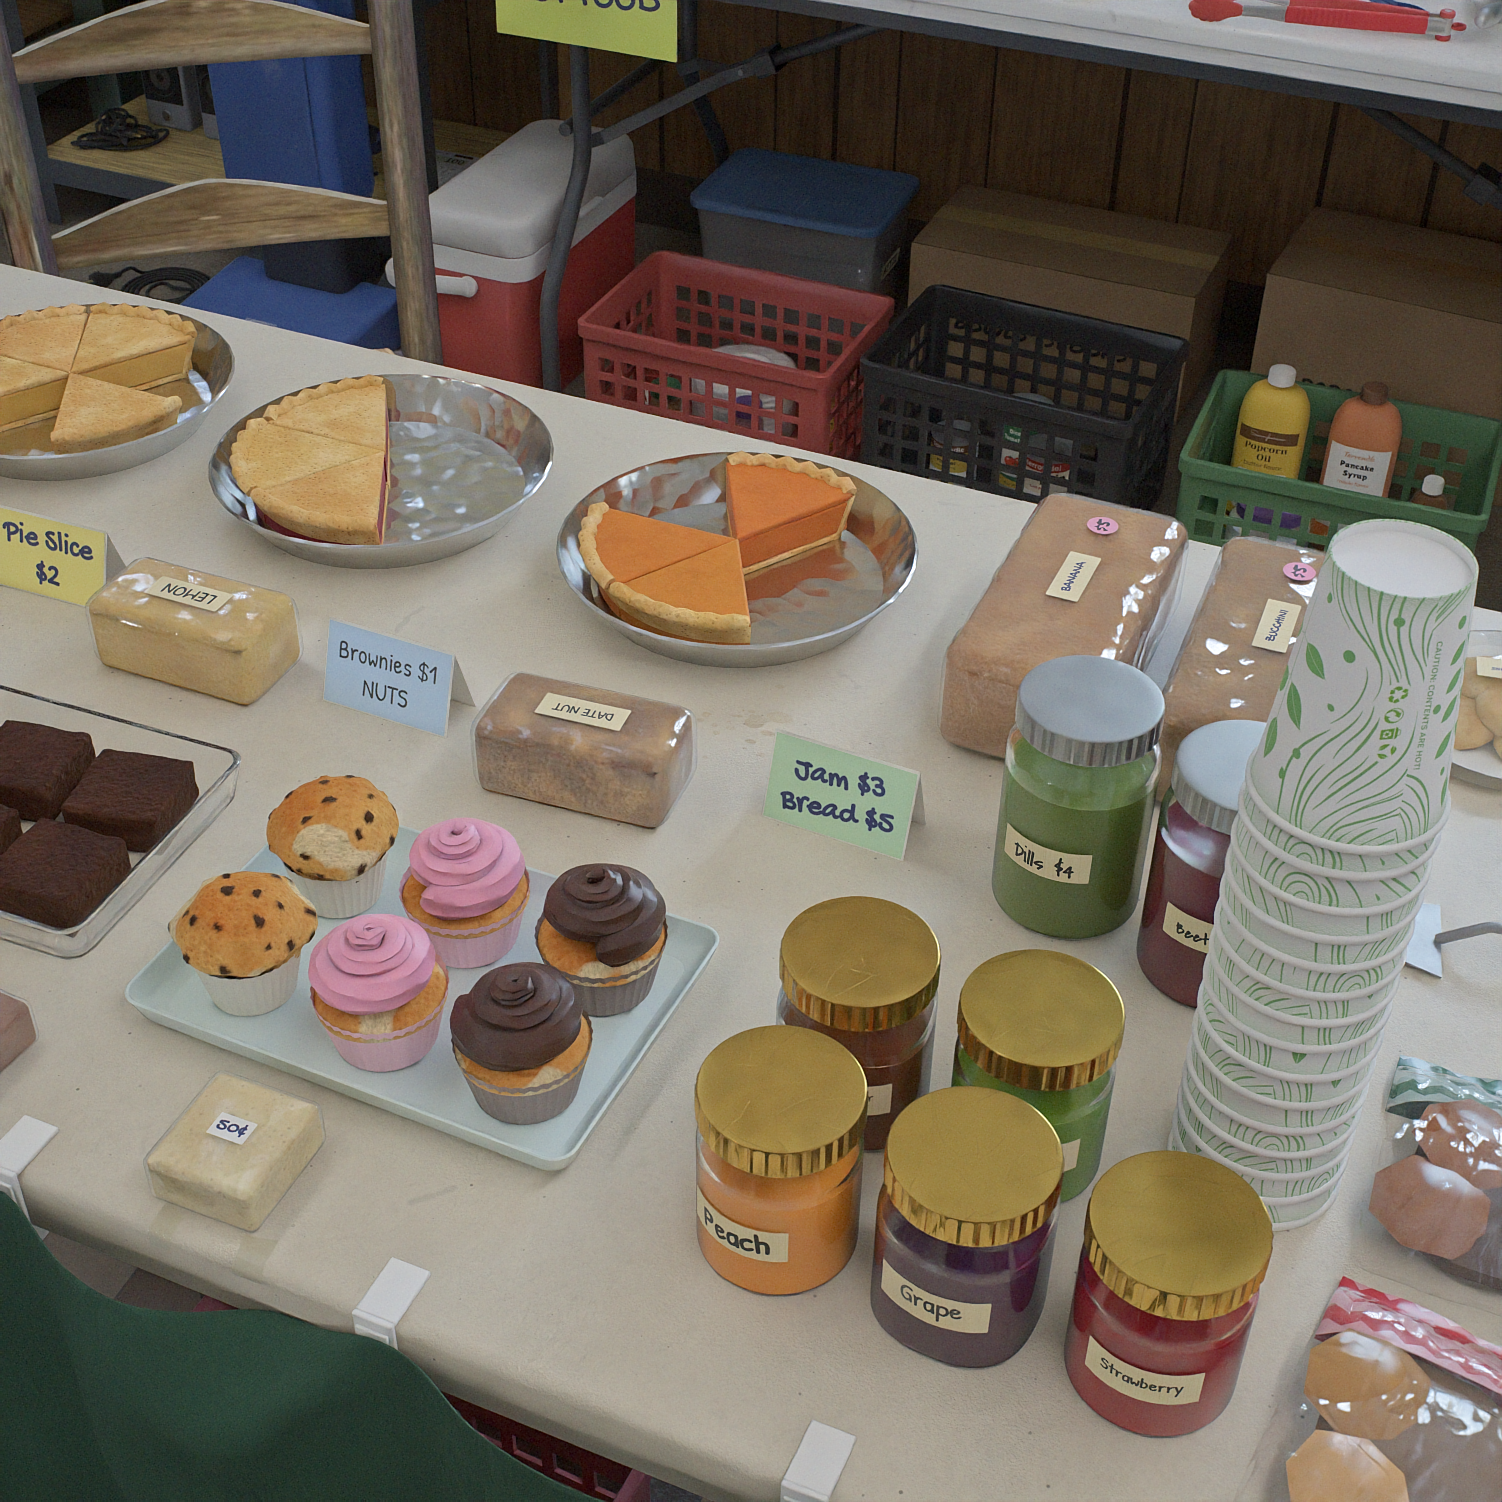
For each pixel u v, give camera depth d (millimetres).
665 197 3467
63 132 3788
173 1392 921
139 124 3452
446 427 1478
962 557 1362
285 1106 946
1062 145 3136
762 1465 836
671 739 1131
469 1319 887
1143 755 1009
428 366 1557
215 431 1476
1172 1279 788
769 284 2924
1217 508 2556
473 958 1040
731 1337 882
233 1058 1004
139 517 1385
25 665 1253
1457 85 2107
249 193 2181
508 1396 879
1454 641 750
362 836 1044
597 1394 860
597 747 1121
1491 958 1072
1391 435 2604
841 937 933
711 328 3008
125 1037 1013
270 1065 991
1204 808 966
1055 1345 882
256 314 3064
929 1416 853
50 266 2141
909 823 1117
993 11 2259
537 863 1118
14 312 1616
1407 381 2798
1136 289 2904
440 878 1013
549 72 3385
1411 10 2148
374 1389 906
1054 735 1000
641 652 1273
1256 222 3082
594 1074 994
